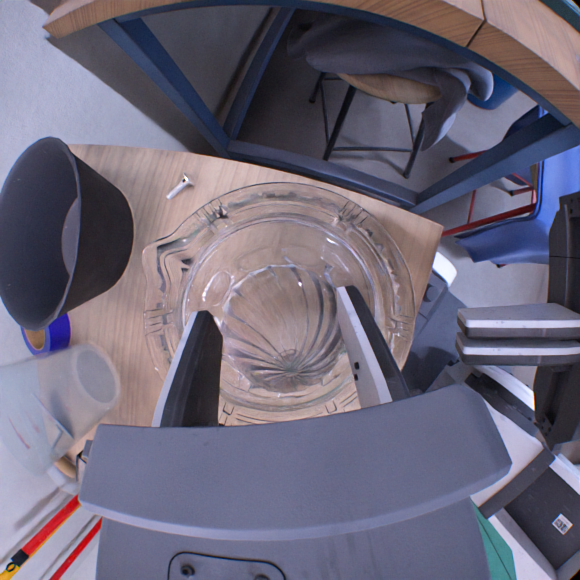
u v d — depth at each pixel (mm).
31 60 132
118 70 279
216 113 652
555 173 310
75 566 324
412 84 343
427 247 217
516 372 789
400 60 286
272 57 772
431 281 603
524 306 89
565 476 108
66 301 162
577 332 59
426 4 84
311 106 784
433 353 662
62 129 244
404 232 218
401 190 602
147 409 269
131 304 256
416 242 218
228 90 650
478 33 87
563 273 77
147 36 222
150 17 257
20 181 168
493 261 673
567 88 73
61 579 237
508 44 79
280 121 802
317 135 795
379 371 66
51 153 163
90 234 164
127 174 241
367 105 760
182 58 402
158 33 300
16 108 155
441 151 748
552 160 308
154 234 244
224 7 402
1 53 86
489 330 82
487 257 617
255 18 549
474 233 606
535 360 71
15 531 173
